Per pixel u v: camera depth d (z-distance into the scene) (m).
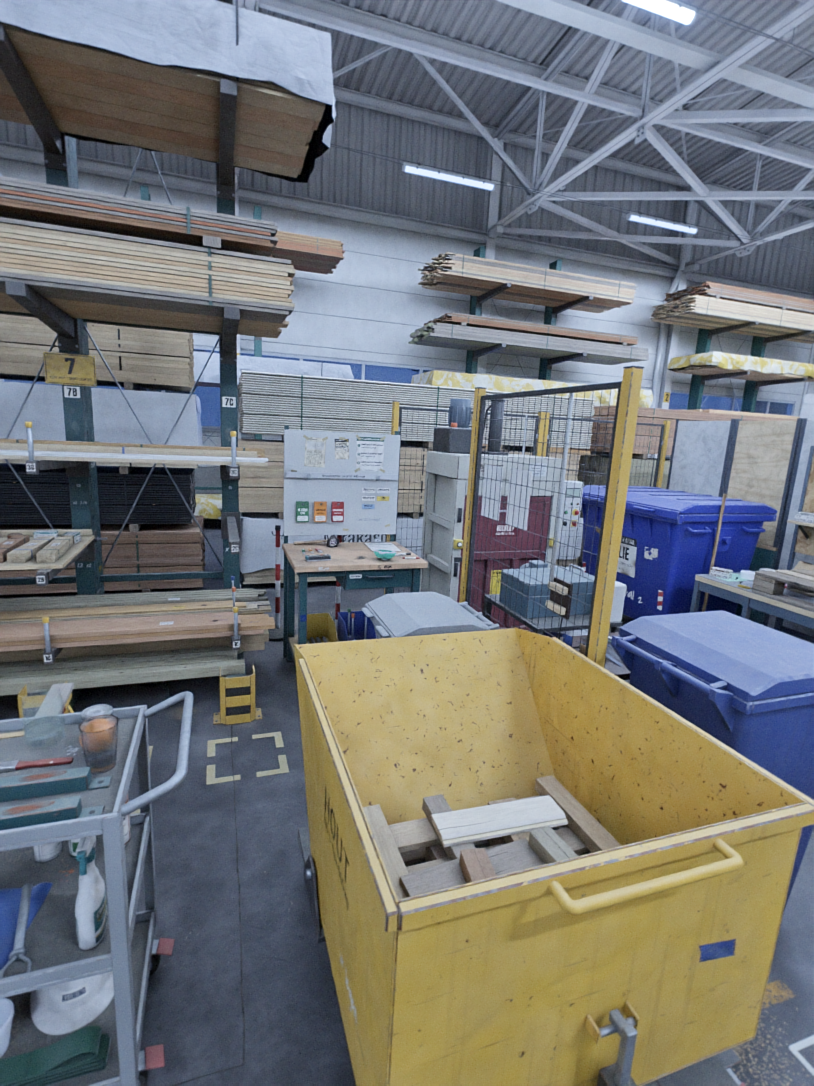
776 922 1.319
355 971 1.239
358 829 1.101
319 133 3.420
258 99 2.894
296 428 5.705
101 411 5.009
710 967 1.270
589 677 1.988
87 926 1.274
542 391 2.431
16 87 2.754
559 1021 1.137
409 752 2.091
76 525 3.823
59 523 5.143
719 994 1.304
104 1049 1.377
